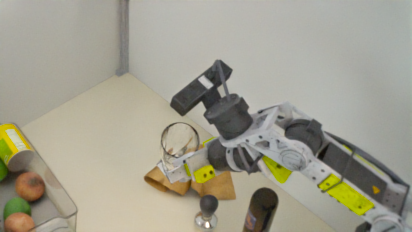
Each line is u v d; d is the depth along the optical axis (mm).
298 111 873
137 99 1698
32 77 1519
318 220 1430
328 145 874
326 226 1419
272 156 866
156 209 1435
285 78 1277
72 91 1673
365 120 1160
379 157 1181
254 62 1328
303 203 1456
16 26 1373
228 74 942
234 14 1295
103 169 1514
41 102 1604
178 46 1518
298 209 1451
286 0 1157
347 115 1192
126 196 1458
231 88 1441
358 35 1066
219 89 1480
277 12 1193
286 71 1264
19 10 1349
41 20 1419
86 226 1392
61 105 1669
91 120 1633
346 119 1200
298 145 834
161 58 1606
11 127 1442
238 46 1341
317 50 1164
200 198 1463
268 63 1294
